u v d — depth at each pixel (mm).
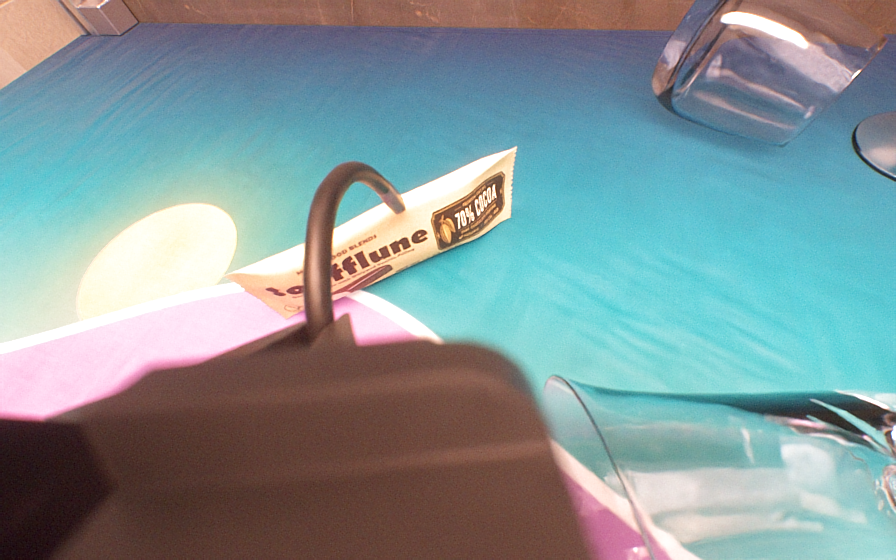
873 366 180
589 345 203
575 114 306
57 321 261
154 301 259
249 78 408
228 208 300
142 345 241
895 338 185
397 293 237
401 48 400
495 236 251
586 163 275
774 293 205
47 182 353
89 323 257
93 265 286
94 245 298
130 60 473
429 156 302
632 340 202
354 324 229
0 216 335
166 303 257
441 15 403
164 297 260
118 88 436
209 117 377
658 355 196
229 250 276
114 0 503
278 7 452
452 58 376
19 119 428
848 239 216
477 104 330
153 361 234
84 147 378
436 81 358
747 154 260
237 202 303
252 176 318
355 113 347
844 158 247
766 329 196
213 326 242
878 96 273
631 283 219
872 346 185
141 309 257
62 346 249
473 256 244
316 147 328
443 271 241
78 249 298
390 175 296
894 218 220
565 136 294
